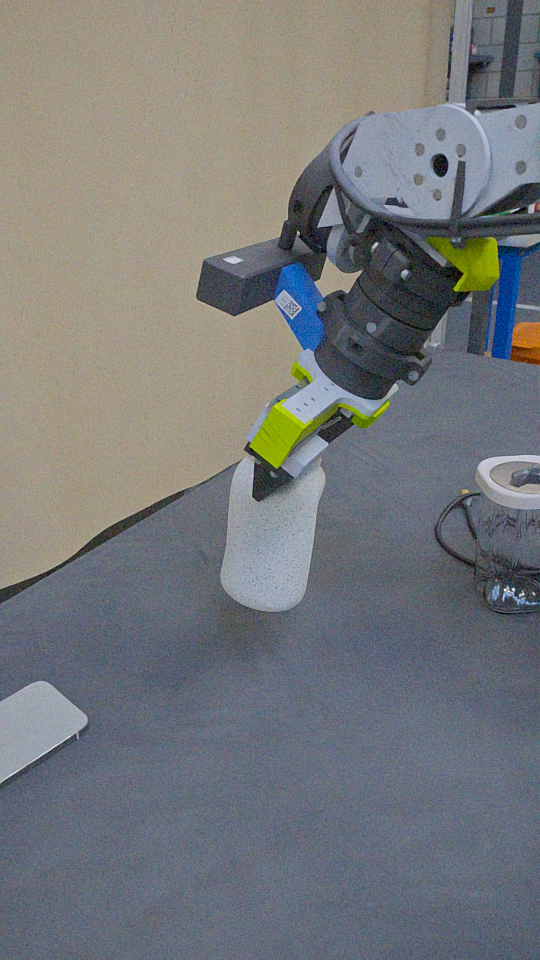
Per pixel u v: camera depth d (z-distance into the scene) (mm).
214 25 752
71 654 636
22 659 632
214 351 876
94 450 779
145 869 456
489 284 435
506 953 407
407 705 574
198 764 528
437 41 1152
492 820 482
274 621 670
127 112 702
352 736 548
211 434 909
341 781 512
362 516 834
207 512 850
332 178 425
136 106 707
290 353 1025
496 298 4780
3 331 643
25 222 636
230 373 911
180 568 749
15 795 507
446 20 1152
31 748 534
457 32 1142
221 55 769
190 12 723
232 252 462
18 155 616
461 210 373
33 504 716
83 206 691
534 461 666
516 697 579
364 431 1045
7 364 655
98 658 631
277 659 625
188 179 775
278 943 415
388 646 636
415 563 748
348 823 482
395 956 407
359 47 981
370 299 448
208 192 804
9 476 690
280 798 501
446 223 378
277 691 591
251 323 920
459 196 370
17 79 601
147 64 703
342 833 476
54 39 625
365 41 993
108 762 531
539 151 342
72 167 671
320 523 822
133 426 814
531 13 6812
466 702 576
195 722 563
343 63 952
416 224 389
